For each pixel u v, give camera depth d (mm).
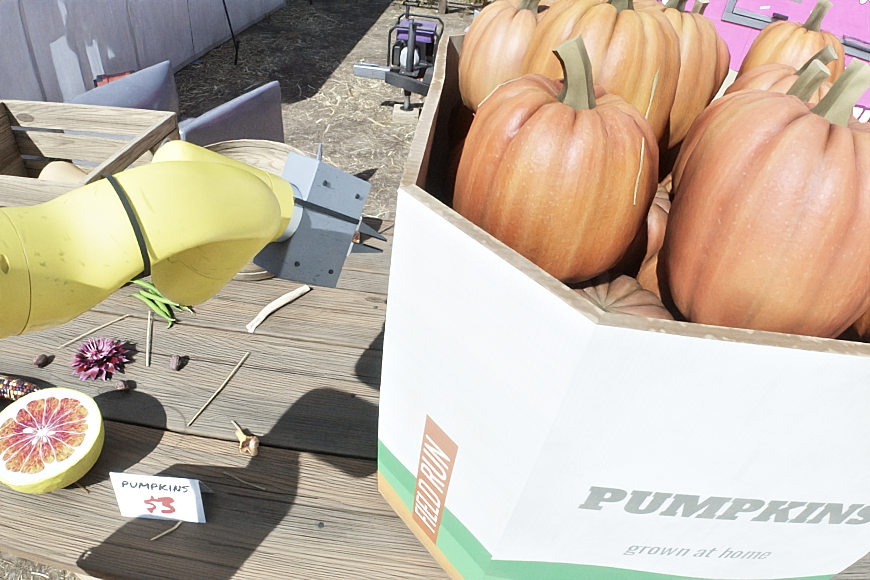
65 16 2834
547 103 340
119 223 320
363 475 684
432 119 492
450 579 593
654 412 326
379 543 617
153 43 3867
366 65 3720
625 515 412
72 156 1067
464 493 471
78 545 557
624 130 326
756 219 298
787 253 294
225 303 905
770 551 450
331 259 612
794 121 288
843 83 291
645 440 345
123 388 723
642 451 353
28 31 2550
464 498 475
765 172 290
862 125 308
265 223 410
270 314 898
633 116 346
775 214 290
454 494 488
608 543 446
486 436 406
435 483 512
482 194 363
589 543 448
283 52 5044
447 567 588
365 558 600
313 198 561
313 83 4406
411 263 399
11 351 758
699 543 441
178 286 433
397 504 632
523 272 311
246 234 391
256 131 2247
